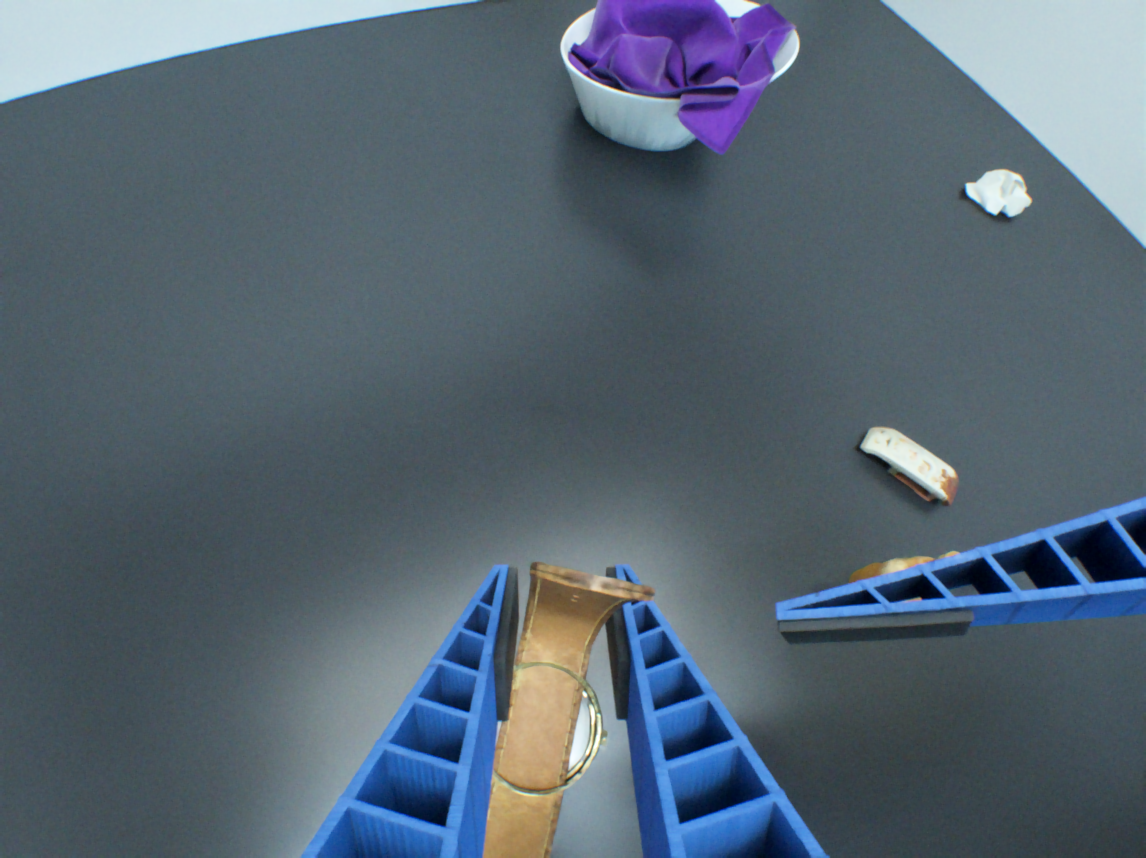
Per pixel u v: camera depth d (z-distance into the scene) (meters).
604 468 0.405
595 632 0.126
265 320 0.419
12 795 0.270
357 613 0.341
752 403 0.445
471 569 0.362
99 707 0.297
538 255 0.480
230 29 0.543
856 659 0.369
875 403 0.462
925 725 0.356
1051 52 0.634
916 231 0.565
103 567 0.329
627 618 0.109
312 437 0.385
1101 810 0.343
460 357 0.428
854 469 0.432
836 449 0.438
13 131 0.470
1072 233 0.612
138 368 0.388
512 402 0.417
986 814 0.335
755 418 0.440
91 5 0.463
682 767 0.074
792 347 0.475
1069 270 0.581
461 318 0.443
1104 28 0.576
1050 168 0.665
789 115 0.621
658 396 0.436
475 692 0.088
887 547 0.408
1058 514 0.441
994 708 0.366
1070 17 0.601
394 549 0.361
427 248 0.468
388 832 0.066
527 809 0.121
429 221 0.481
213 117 0.505
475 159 0.521
